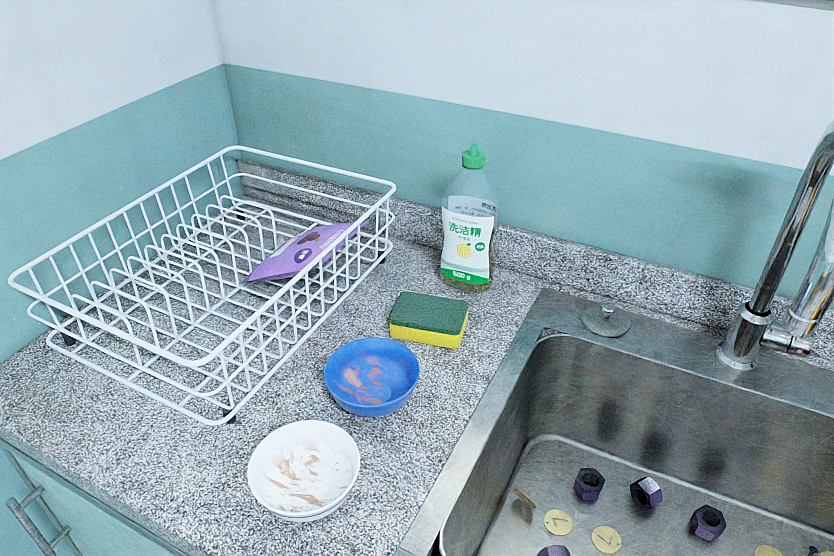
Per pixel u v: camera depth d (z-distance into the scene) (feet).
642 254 2.657
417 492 1.991
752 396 2.339
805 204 1.990
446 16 2.481
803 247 2.310
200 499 1.968
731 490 2.611
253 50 3.044
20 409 2.272
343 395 2.267
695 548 2.455
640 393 2.582
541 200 2.747
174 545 1.975
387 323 2.674
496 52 2.467
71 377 2.410
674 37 2.128
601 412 2.734
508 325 2.660
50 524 2.942
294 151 3.291
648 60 2.212
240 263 3.047
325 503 1.911
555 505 2.628
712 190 2.359
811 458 2.349
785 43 1.976
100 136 2.631
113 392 2.346
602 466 2.789
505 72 2.497
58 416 2.246
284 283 2.912
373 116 2.922
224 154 3.378
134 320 2.586
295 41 2.896
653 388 2.538
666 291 2.648
